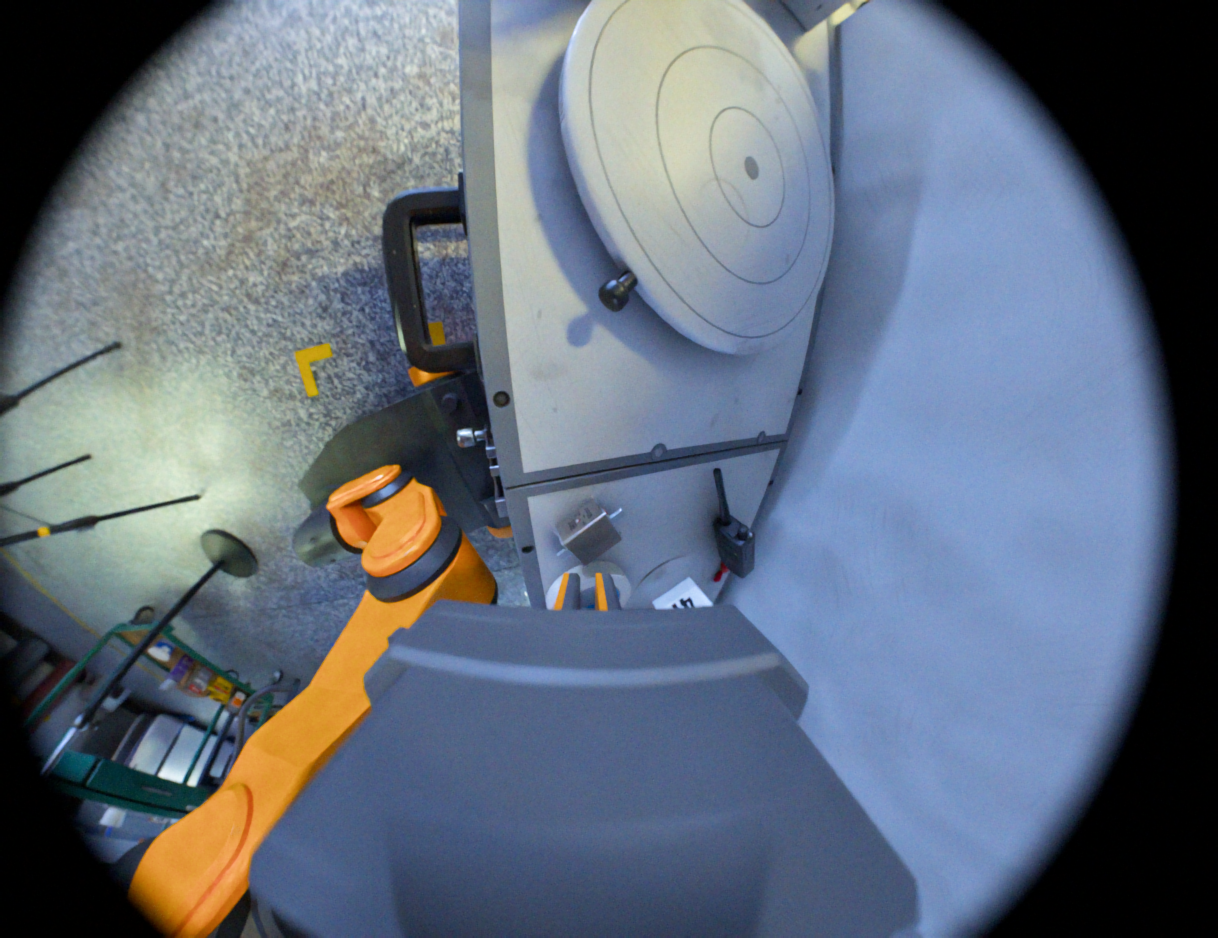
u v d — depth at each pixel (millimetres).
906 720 160
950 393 130
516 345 155
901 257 130
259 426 507
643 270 125
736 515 353
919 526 178
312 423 579
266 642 842
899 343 166
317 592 837
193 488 459
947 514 148
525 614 61
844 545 275
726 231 122
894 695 184
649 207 105
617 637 52
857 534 255
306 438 589
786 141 89
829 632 295
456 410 542
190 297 264
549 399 181
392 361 599
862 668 236
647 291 134
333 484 548
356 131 261
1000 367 82
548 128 87
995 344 81
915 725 147
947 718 115
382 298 509
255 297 360
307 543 431
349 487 465
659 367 196
